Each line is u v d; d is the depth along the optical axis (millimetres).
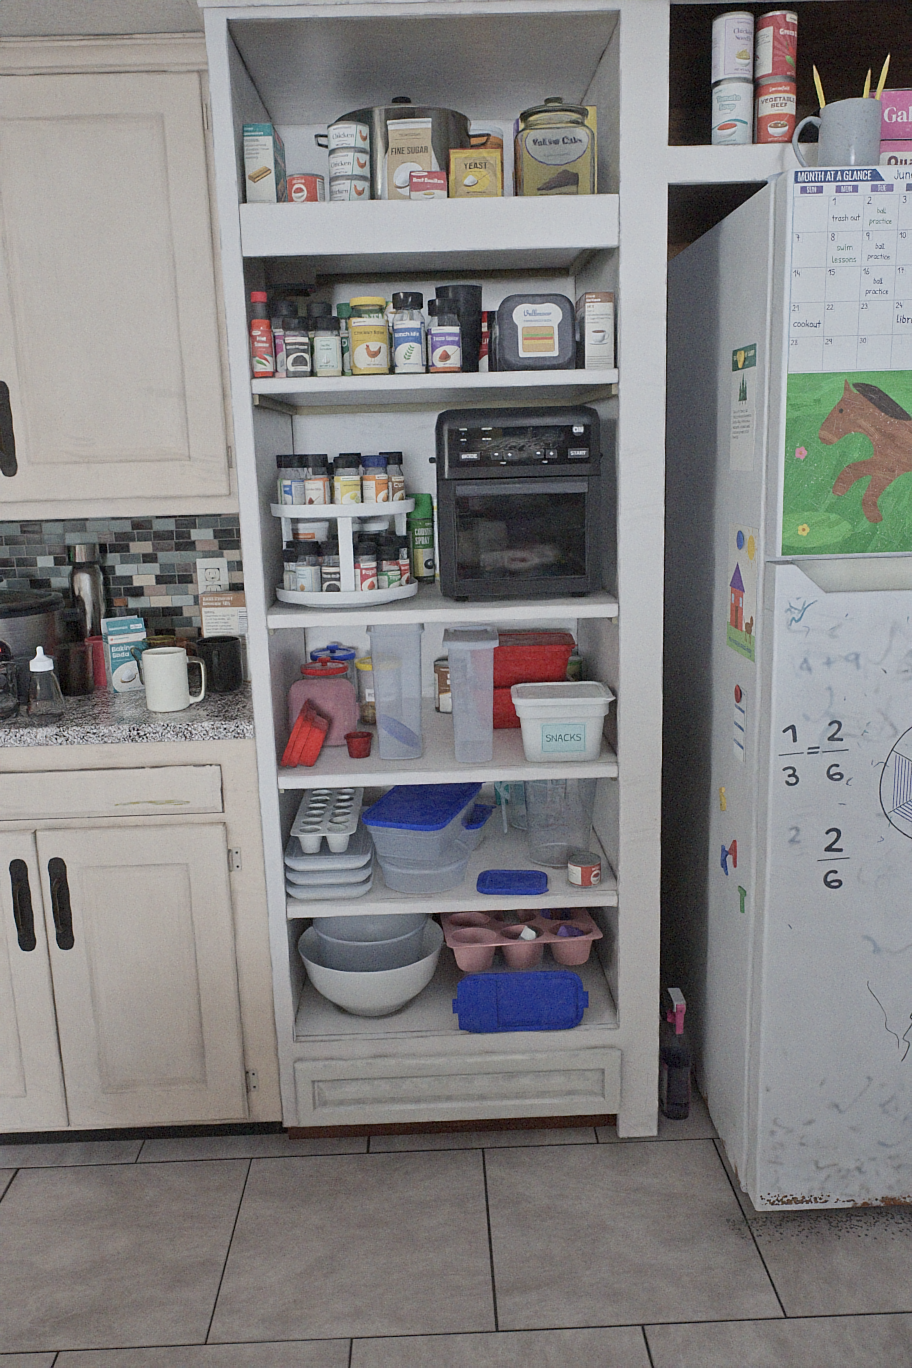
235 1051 2107
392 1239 1929
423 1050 2117
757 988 1842
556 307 1882
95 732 1962
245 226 1795
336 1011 2215
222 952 2063
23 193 2054
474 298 1991
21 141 2035
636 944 2081
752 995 1873
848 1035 1833
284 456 1950
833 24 1892
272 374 1871
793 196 1552
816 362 1600
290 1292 1815
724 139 1803
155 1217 2004
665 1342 1691
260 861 2048
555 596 2063
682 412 2239
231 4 1720
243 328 1828
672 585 2388
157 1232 1965
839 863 1768
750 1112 1911
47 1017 2082
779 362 1615
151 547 2525
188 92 2024
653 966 2092
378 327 1845
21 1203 2054
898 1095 1860
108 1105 2124
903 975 1813
